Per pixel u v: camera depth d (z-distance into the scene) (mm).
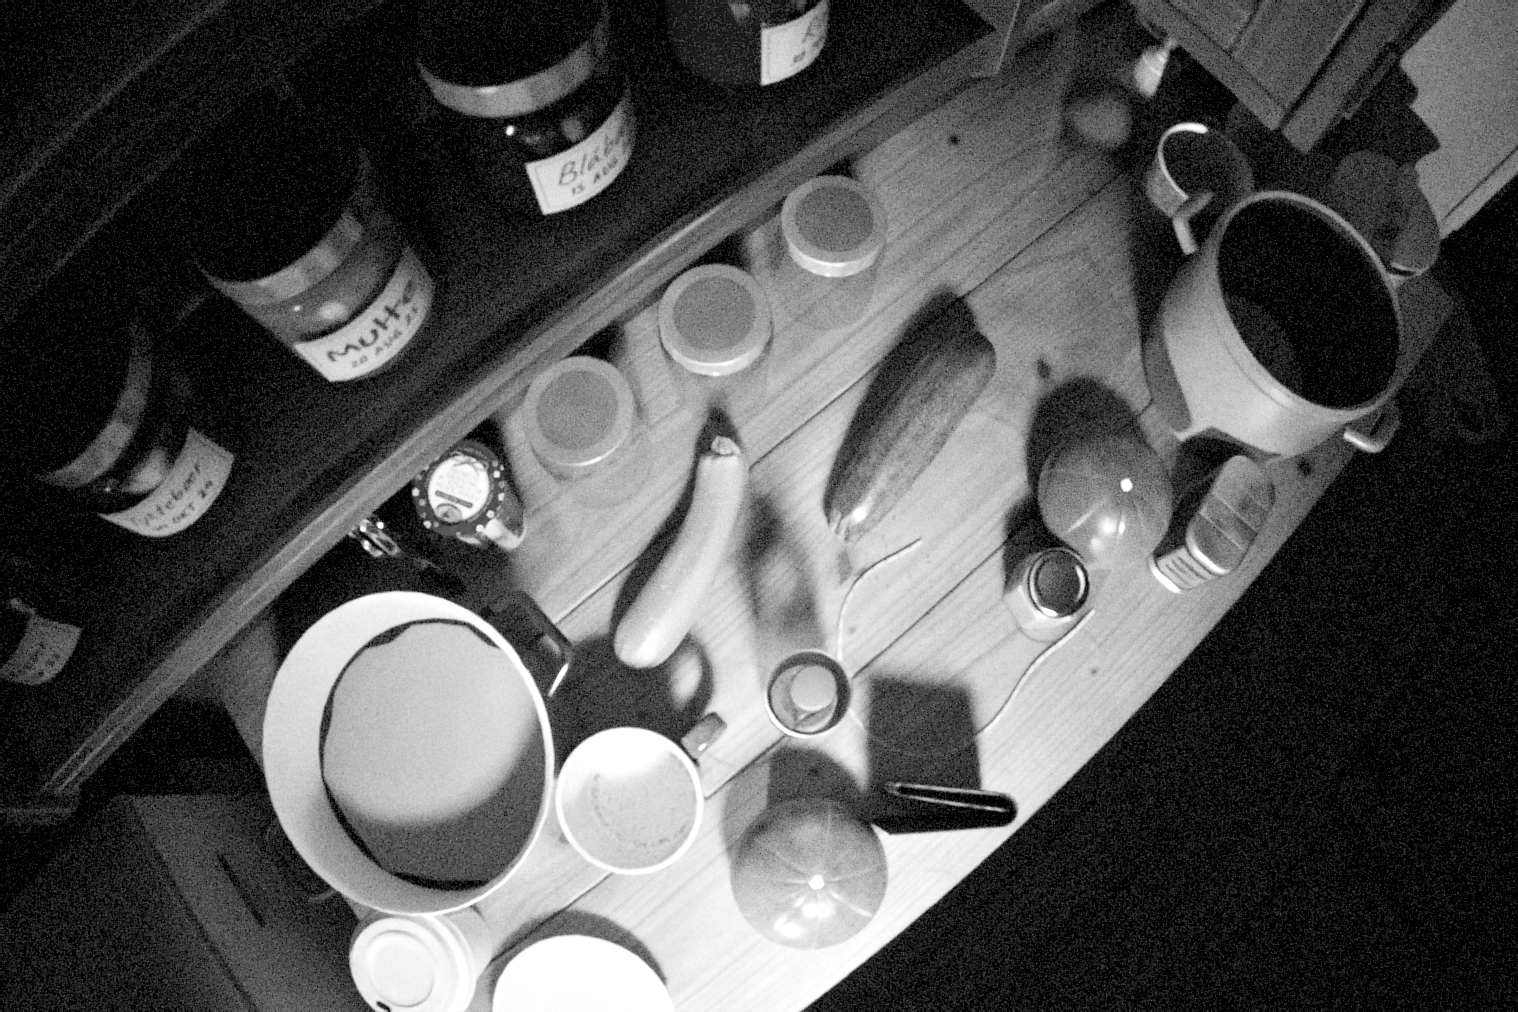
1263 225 673
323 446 398
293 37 183
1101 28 884
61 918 497
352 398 404
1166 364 711
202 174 362
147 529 352
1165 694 1541
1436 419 1644
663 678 707
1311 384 744
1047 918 1440
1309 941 1406
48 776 339
